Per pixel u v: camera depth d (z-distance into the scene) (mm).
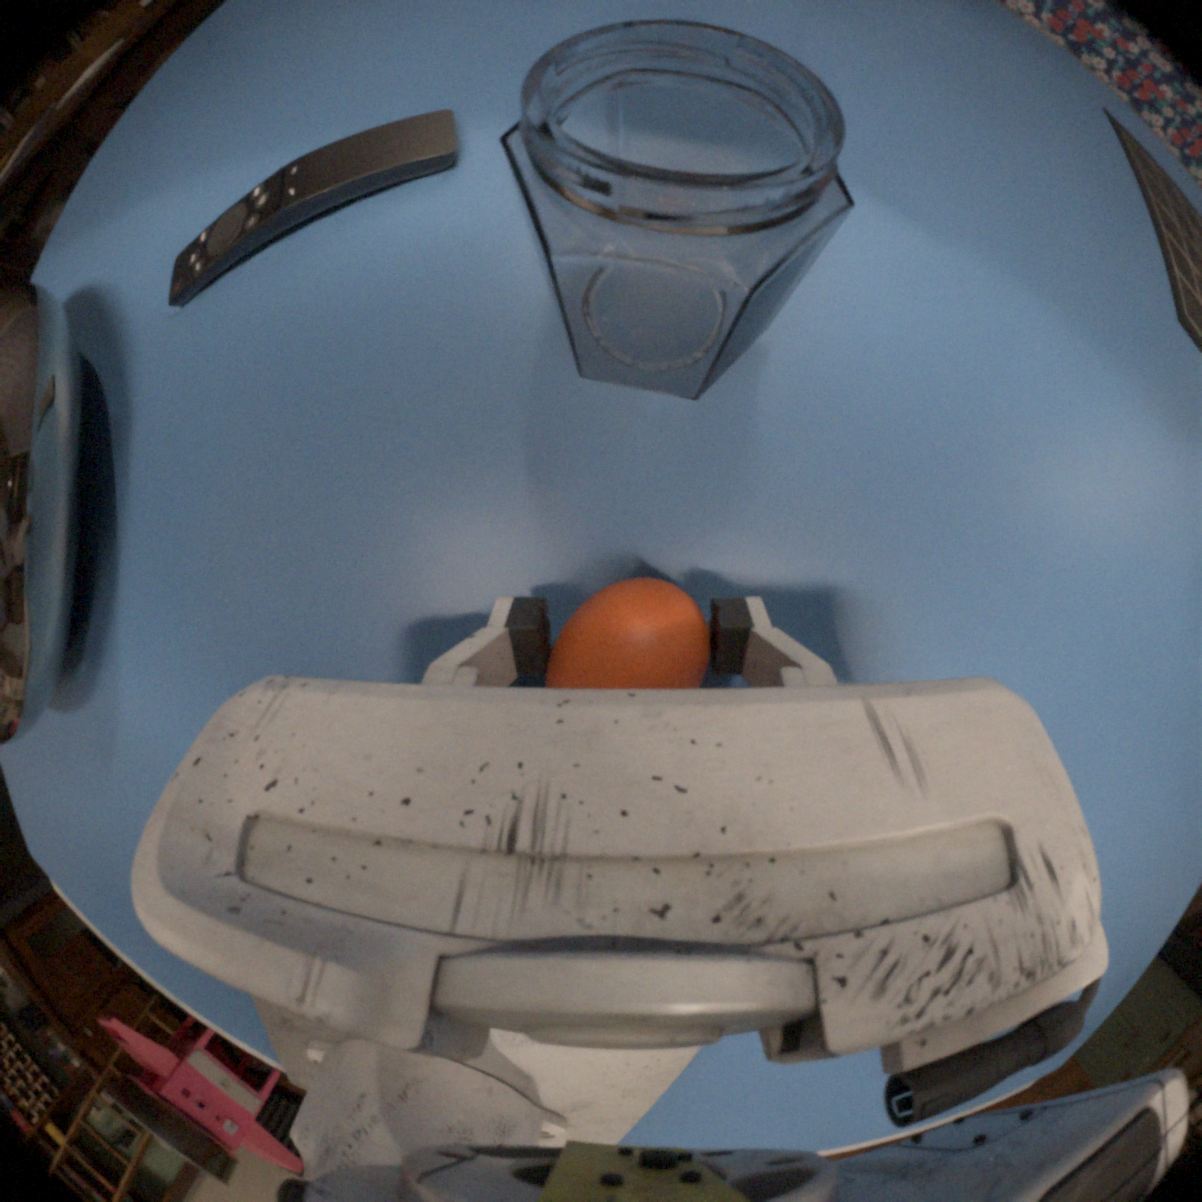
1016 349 143
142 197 133
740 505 159
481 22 118
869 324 147
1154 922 198
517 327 152
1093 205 116
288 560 167
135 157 122
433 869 68
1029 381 145
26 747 204
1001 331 142
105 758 192
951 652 164
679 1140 230
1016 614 161
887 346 148
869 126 127
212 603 172
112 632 177
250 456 161
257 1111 672
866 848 68
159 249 142
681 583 164
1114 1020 822
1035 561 157
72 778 200
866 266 142
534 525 163
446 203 143
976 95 110
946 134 122
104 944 1427
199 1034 1104
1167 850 182
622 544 163
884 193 135
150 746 187
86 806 203
